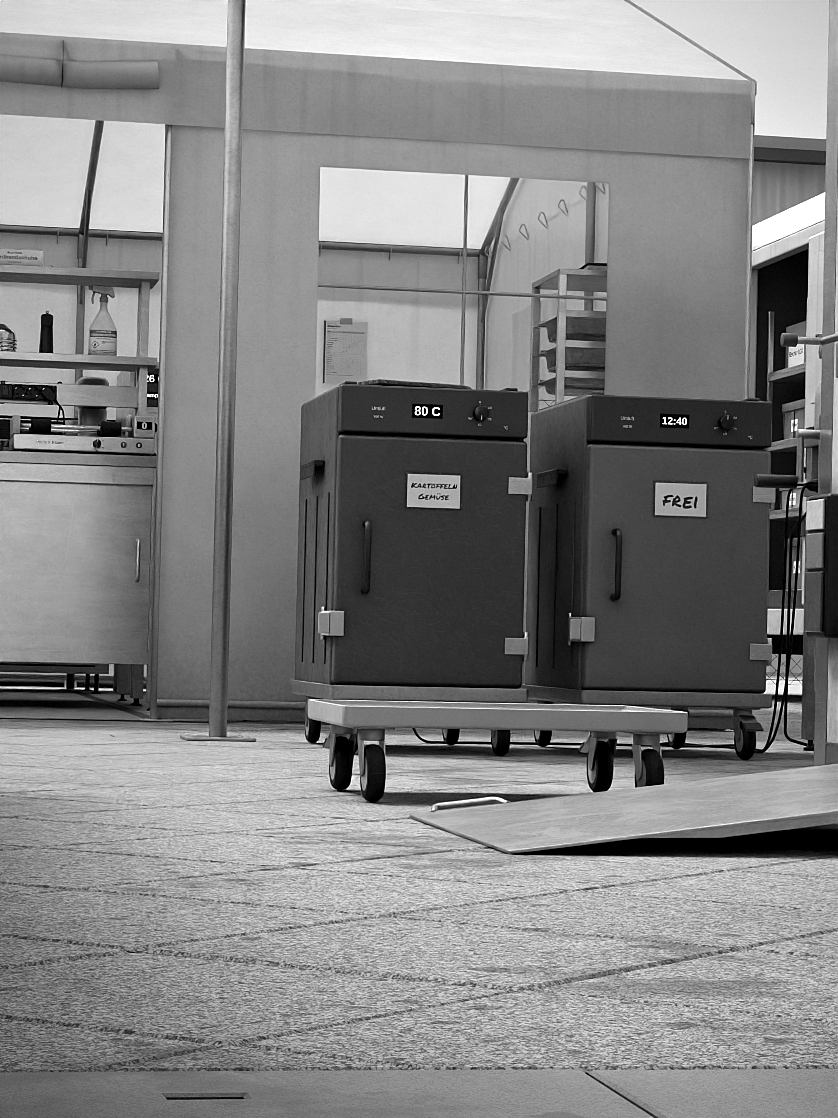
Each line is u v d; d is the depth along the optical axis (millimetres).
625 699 6686
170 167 8653
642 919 2816
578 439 6804
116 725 8182
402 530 6607
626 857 3626
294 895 2980
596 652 6691
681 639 6732
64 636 9620
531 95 8858
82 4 9300
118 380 12553
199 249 8656
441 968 2356
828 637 4905
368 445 6596
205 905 2849
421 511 6617
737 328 8986
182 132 8656
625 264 8912
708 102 8977
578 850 3726
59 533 9625
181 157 8654
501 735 6614
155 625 8613
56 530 9623
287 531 8678
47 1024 1972
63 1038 1906
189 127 8661
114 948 2467
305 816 4304
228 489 7252
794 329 13920
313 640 6868
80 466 9621
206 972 2303
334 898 2957
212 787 5022
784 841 3988
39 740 6946
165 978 2255
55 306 12703
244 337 8671
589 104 8895
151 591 9661
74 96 8578
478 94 8822
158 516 8623
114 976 2260
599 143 8896
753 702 6747
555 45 9455
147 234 12749
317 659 6810
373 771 4636
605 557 6701
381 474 6600
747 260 9006
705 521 6751
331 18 9531
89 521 9646
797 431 5106
